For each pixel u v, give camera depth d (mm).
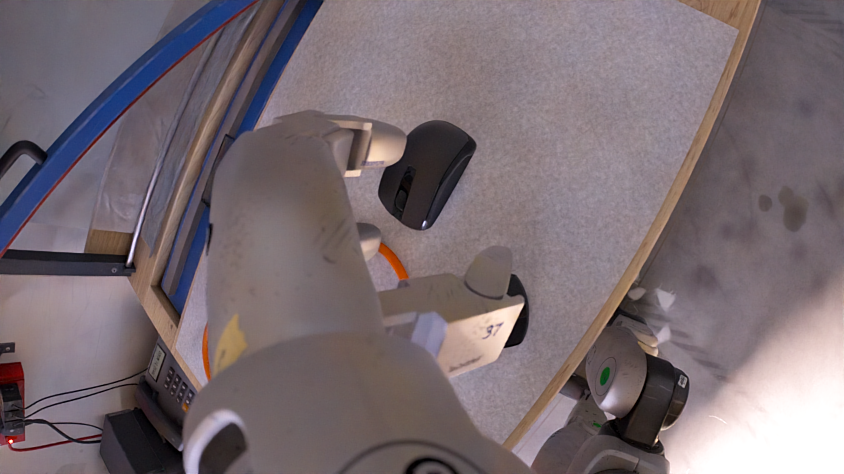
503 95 340
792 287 825
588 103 305
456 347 116
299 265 80
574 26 313
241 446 76
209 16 386
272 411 51
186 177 556
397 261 364
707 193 962
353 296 82
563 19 318
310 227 87
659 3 280
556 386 305
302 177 97
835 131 776
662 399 400
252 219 82
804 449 742
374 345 66
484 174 343
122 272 601
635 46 290
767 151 880
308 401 52
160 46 367
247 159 97
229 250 78
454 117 359
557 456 576
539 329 312
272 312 72
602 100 300
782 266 844
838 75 766
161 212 579
